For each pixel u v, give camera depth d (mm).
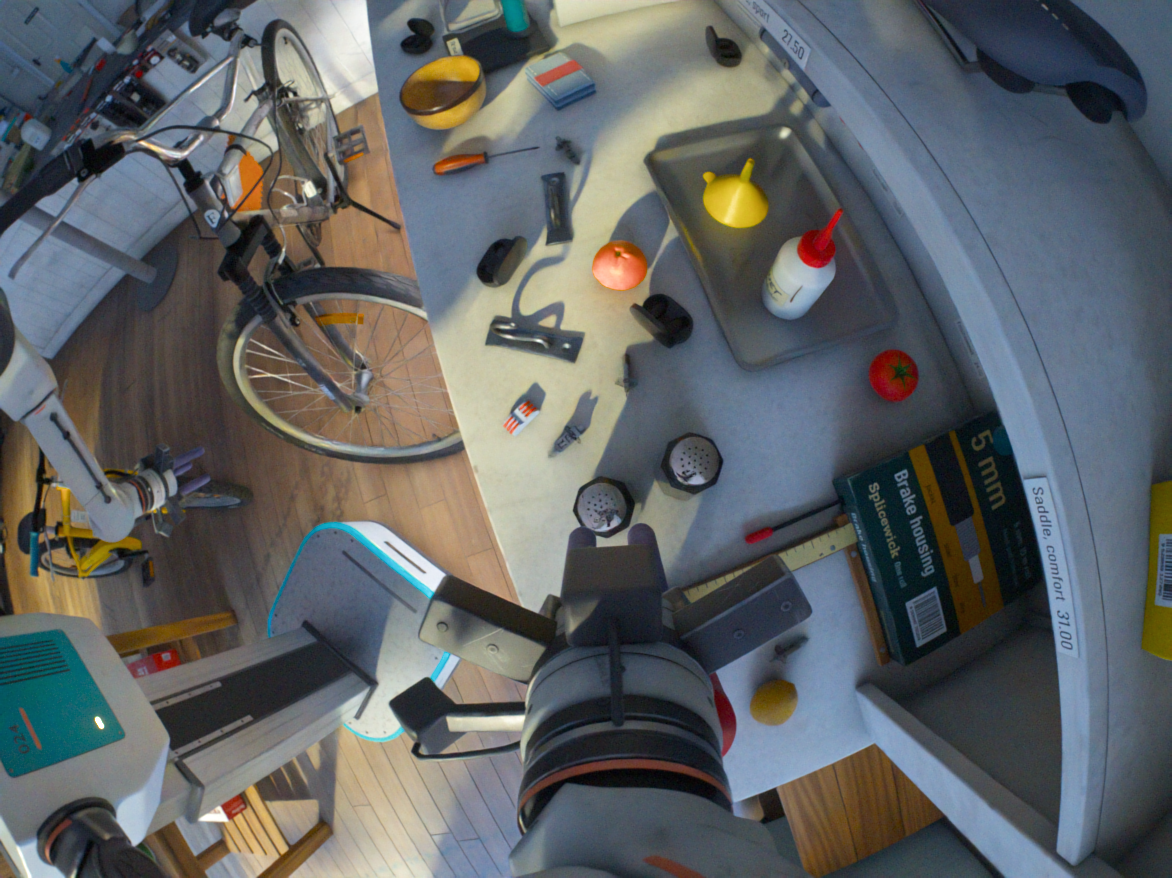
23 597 1513
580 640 155
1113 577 138
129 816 269
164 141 1139
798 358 526
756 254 536
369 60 1376
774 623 169
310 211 1016
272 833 1109
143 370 1515
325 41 1183
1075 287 149
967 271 156
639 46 582
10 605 1528
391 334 1427
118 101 790
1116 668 133
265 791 1322
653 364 536
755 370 506
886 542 459
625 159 562
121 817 255
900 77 163
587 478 529
